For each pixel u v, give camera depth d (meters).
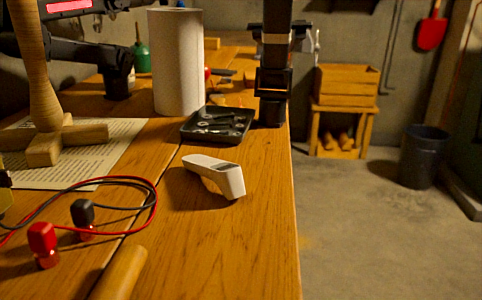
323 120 2.882
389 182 2.384
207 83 1.137
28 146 0.597
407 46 2.582
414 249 1.776
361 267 1.655
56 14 0.738
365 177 2.442
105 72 0.939
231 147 0.692
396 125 2.838
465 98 2.457
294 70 2.736
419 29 2.488
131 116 0.843
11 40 0.684
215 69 1.286
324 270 1.634
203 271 0.392
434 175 2.258
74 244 0.428
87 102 0.935
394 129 2.854
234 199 0.524
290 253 0.420
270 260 0.409
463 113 2.285
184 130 0.736
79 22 1.117
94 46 0.842
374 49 2.613
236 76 1.231
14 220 0.469
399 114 2.798
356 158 2.690
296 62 2.709
